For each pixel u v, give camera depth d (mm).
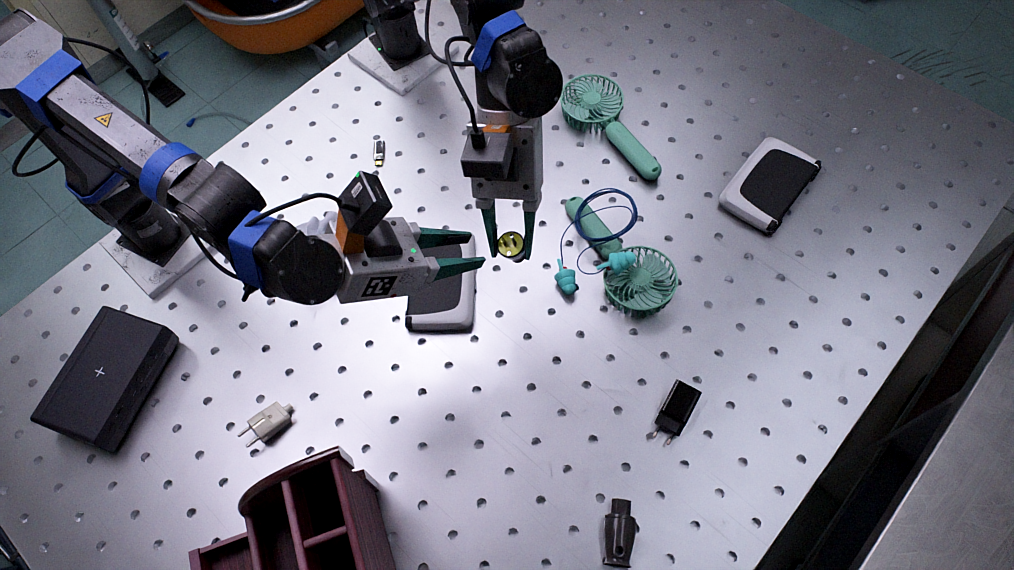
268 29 2070
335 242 658
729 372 903
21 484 875
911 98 1105
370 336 951
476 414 892
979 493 801
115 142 601
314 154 1105
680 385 874
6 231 2116
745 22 1200
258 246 562
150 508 854
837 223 1002
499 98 643
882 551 777
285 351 946
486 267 993
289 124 1137
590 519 825
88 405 859
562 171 1067
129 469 878
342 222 638
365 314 967
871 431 1599
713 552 801
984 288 1376
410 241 707
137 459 884
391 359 933
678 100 1124
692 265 980
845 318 933
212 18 2041
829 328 926
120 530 843
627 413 884
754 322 935
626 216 1023
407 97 1153
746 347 918
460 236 771
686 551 803
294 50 2425
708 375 903
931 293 943
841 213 1009
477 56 644
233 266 606
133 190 908
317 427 893
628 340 931
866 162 1050
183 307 985
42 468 883
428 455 870
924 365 1668
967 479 809
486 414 892
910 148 1059
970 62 2262
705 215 1018
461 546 817
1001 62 2257
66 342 967
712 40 1183
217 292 994
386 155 1097
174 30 2490
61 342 968
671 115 1110
